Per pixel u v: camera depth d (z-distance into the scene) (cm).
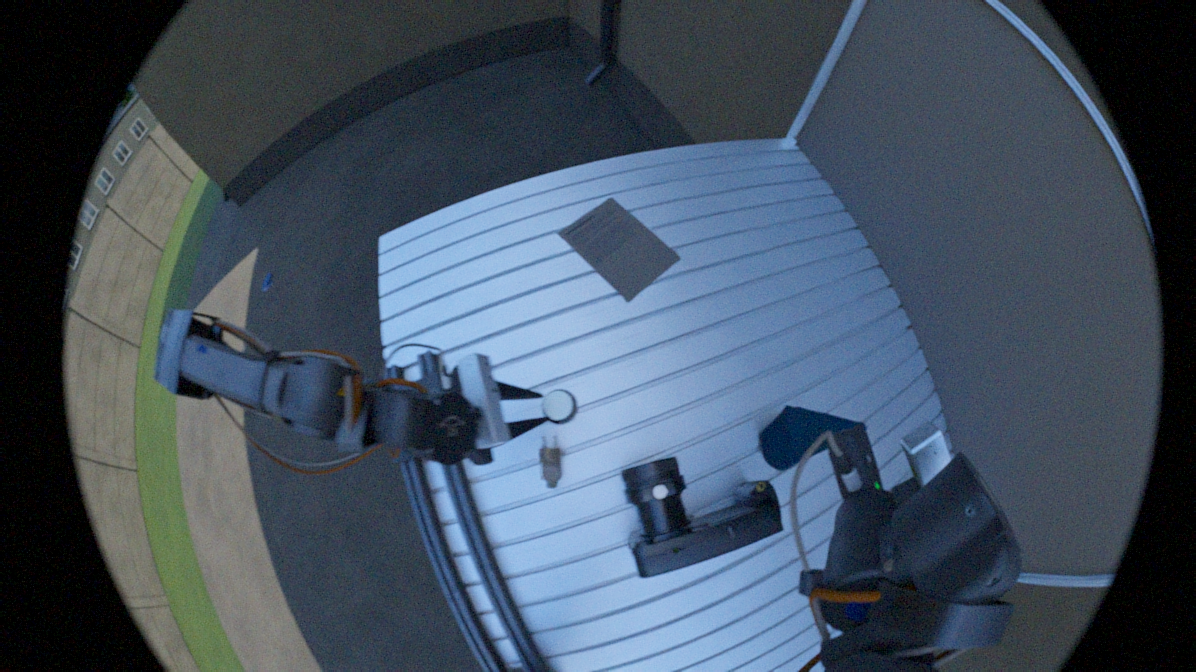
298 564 103.9
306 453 124.3
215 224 176.6
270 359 17.0
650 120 173.3
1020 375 30.5
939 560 7.1
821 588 11.6
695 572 45.3
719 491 49.4
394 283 58.4
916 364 57.0
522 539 47.3
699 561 35.7
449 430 22.6
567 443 51.1
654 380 54.8
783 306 59.3
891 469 50.2
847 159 61.0
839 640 8.9
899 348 57.9
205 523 93.5
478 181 174.5
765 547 47.2
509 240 61.5
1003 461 34.8
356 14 110.6
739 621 42.4
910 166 44.8
